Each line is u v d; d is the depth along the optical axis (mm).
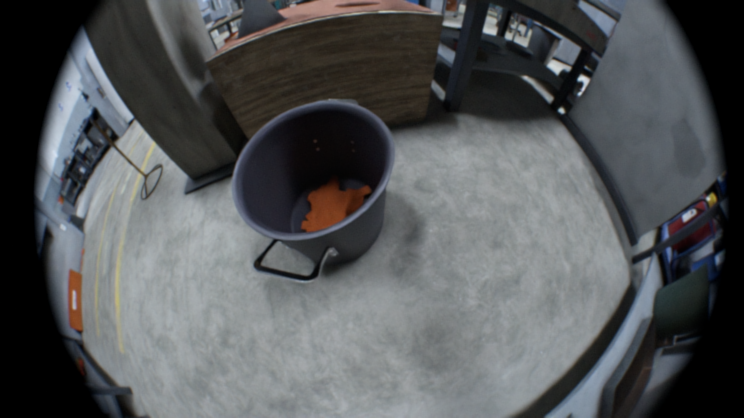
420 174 663
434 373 384
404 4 464
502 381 348
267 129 383
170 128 398
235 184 310
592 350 317
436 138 746
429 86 638
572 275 478
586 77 1877
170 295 419
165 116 353
